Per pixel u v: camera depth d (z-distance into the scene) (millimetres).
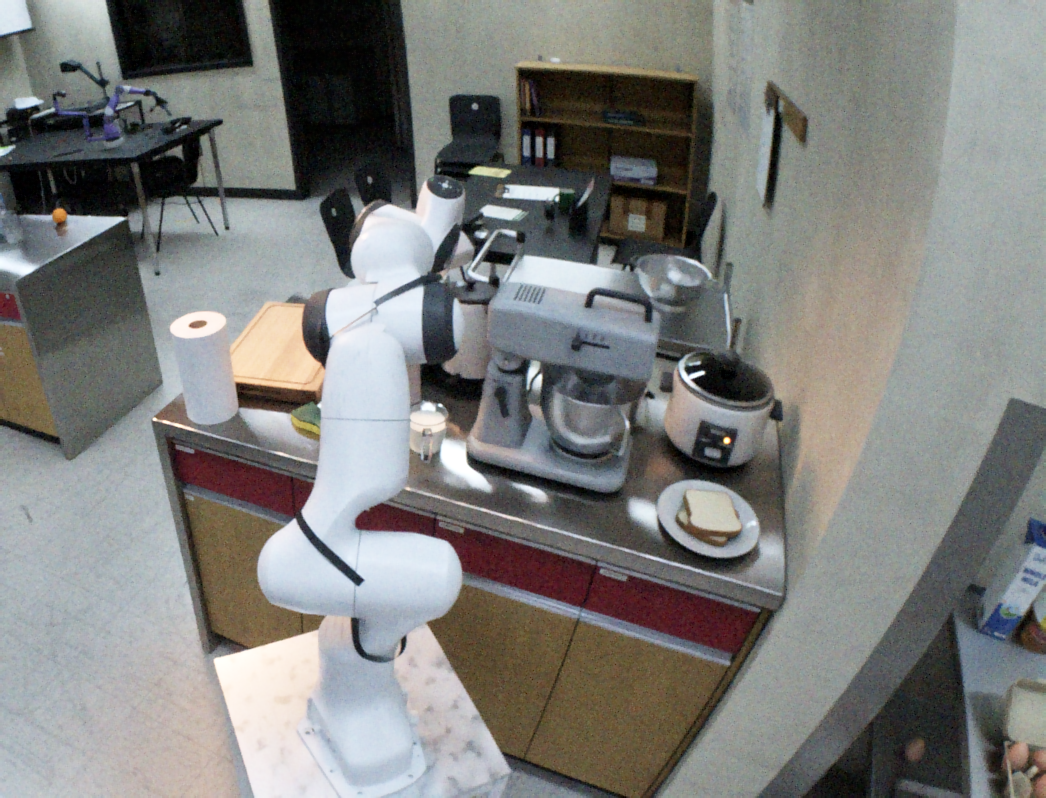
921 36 415
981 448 489
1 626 2460
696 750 1068
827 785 1014
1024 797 363
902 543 627
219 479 1685
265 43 5114
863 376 663
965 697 547
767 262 1447
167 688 2094
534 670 1328
